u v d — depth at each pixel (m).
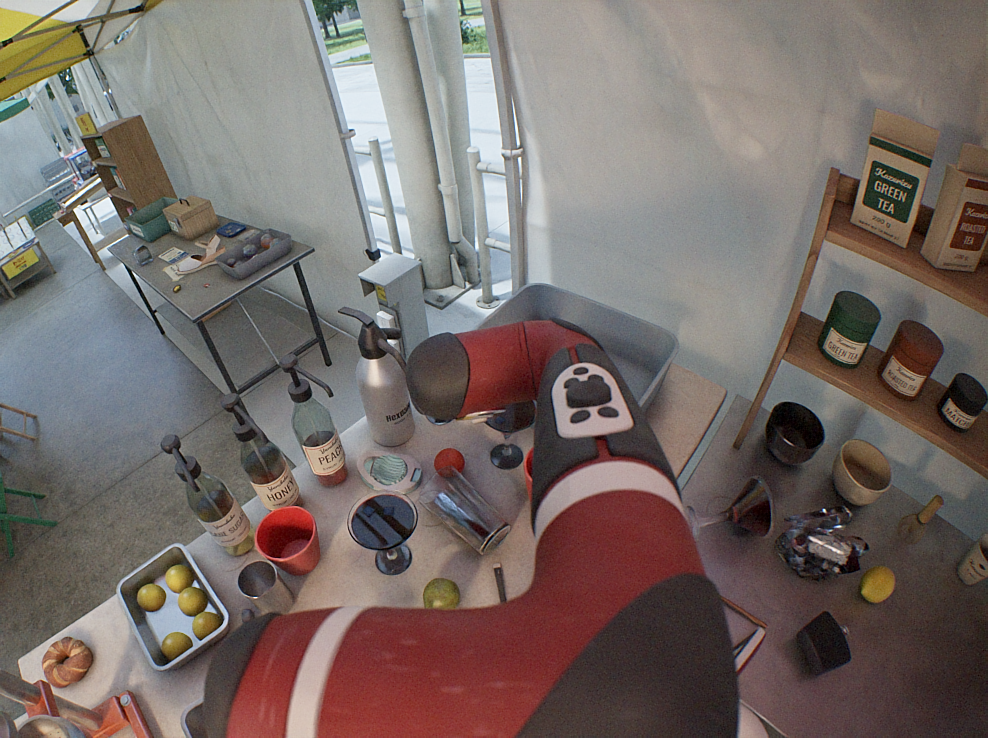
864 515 0.486
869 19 0.276
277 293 3.197
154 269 2.360
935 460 0.454
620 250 1.024
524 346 0.447
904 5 0.210
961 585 0.298
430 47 1.754
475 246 2.761
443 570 0.762
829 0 0.313
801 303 0.472
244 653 0.189
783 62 0.466
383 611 0.198
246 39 1.692
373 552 0.829
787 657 0.429
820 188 0.515
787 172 0.562
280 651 0.186
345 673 0.165
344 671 0.166
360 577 0.801
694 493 0.680
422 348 0.501
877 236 0.345
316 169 1.968
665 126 0.752
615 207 0.970
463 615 0.178
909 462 0.515
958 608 0.283
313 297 2.755
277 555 0.863
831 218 0.399
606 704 0.112
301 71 1.582
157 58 2.475
